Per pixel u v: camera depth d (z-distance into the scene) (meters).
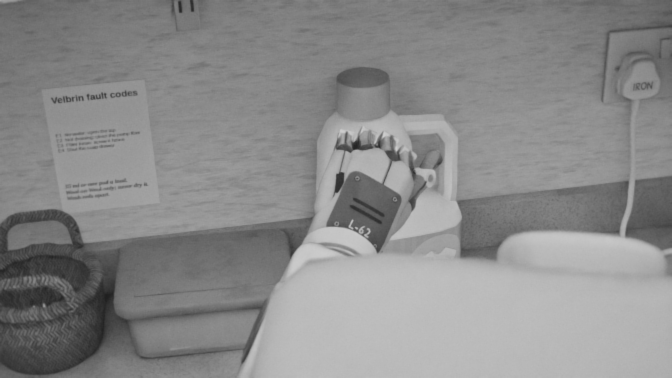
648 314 0.220
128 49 1.091
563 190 1.259
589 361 0.219
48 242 1.139
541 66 1.184
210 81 1.124
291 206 1.214
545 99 1.205
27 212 1.120
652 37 1.182
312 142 1.180
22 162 1.131
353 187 0.602
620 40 1.177
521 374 0.220
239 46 1.111
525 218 1.255
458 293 0.228
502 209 1.243
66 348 1.065
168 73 1.111
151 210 1.185
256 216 1.213
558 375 0.219
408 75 1.161
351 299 0.232
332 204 0.600
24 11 1.053
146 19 1.079
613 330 0.220
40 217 1.118
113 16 1.072
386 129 1.053
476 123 1.205
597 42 1.182
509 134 1.219
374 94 1.033
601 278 0.229
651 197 1.272
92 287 1.068
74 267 1.143
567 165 1.253
